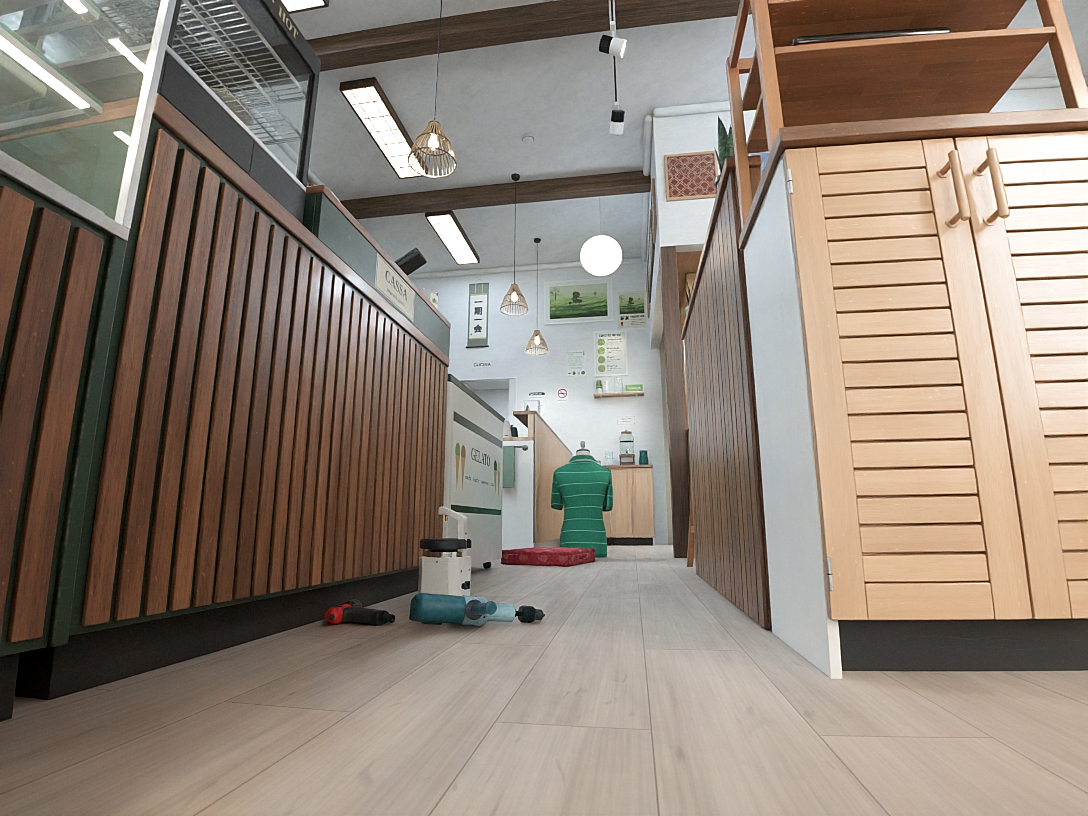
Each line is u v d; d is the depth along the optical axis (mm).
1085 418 842
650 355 6992
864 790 483
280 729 639
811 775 518
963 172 945
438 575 1480
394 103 4527
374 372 1619
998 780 488
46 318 662
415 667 935
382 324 1679
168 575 861
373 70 4180
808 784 499
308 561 1250
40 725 618
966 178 942
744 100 1412
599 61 4111
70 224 695
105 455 763
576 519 4077
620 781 514
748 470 1378
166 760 542
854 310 934
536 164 5339
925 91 1196
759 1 1139
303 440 1249
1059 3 1035
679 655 1019
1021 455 845
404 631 1251
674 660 982
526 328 7324
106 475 760
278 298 1184
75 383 699
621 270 7274
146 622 871
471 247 6862
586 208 6099
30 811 428
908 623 887
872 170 976
